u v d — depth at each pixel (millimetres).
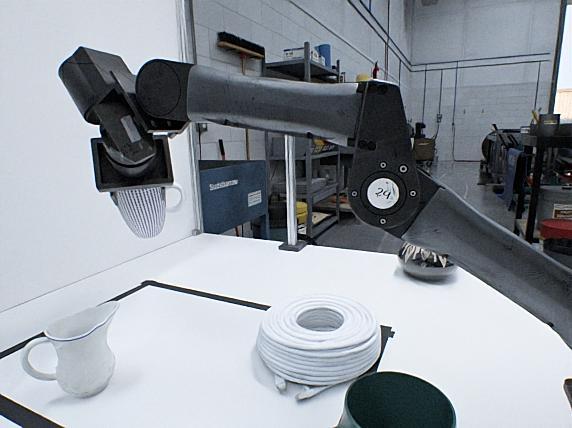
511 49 10947
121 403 419
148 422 390
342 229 4013
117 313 637
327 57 3713
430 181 304
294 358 429
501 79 11236
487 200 5394
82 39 752
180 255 940
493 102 11469
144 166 448
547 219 2680
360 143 303
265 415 396
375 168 300
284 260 882
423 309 622
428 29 11781
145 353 516
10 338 562
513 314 594
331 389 434
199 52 2489
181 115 368
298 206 3116
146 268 853
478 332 545
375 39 7230
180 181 1059
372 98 288
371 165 301
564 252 2220
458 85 11781
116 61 414
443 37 11650
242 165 1871
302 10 3969
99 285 760
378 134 293
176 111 368
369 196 307
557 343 510
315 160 4679
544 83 10788
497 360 478
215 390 438
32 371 404
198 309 645
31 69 666
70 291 734
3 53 622
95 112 387
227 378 459
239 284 748
